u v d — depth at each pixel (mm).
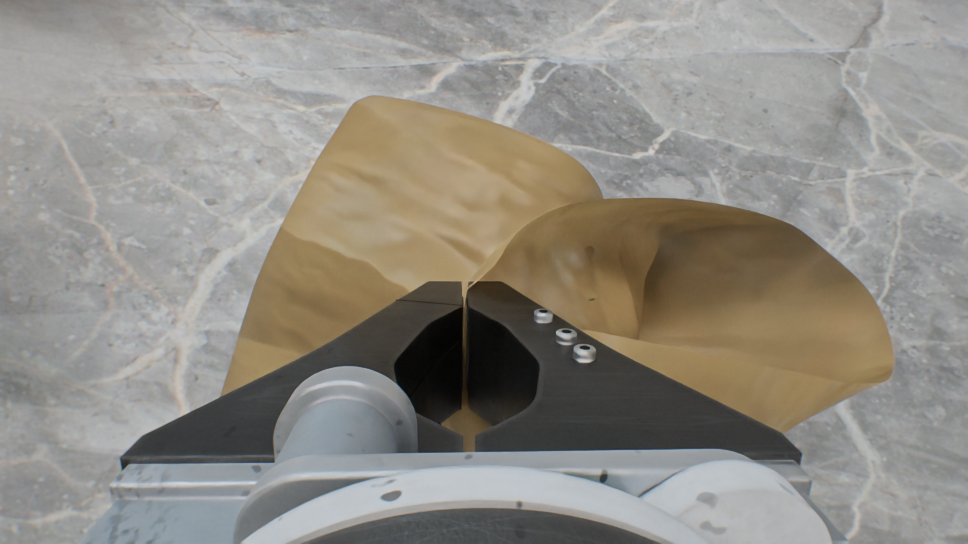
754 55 245
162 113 220
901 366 225
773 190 234
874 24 252
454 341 125
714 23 246
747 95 241
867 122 243
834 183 237
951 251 235
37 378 199
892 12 254
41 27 222
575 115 233
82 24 224
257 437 73
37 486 193
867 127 243
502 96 232
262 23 230
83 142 215
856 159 240
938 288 232
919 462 218
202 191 216
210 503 65
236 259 212
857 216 235
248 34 228
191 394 202
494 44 236
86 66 221
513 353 111
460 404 132
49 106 217
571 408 82
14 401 197
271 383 88
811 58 247
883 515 214
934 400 223
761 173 235
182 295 208
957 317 230
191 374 203
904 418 221
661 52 242
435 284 141
